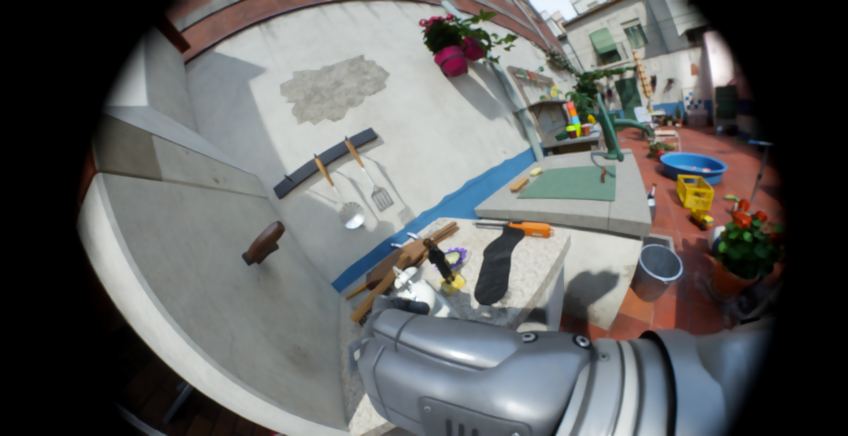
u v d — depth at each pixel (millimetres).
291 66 320
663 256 348
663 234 492
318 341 302
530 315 453
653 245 406
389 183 714
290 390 131
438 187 829
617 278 385
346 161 605
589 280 525
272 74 286
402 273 260
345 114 545
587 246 470
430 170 792
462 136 838
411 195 772
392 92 609
